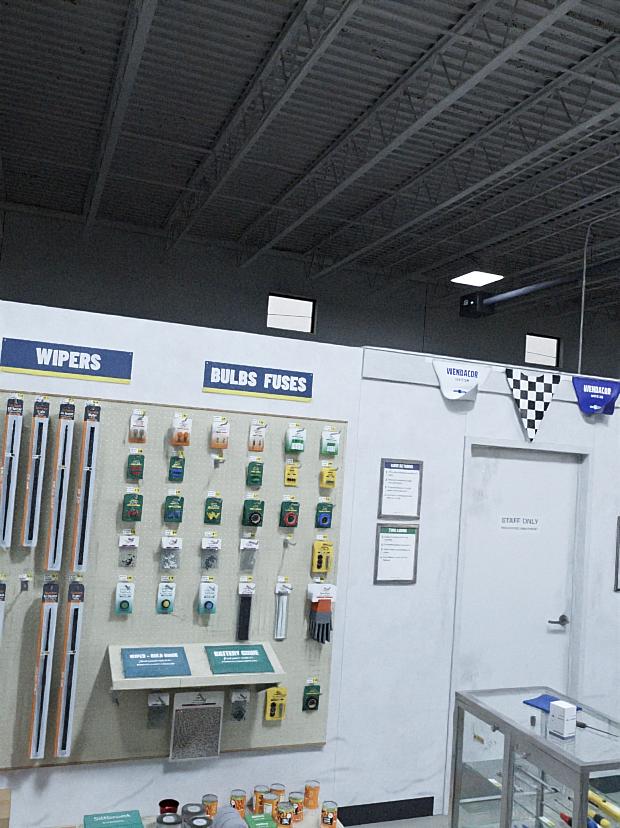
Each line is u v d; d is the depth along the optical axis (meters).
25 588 3.025
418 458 3.904
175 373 3.446
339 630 3.709
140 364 3.388
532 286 9.431
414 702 3.851
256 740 3.507
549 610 4.263
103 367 3.323
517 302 11.928
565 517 4.326
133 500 3.270
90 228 9.488
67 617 3.105
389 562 3.817
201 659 3.293
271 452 3.606
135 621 3.319
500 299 10.086
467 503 3.992
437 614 3.917
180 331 3.460
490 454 4.148
